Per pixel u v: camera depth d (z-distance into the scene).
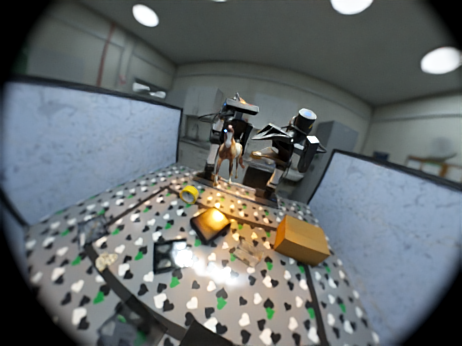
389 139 0.858
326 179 0.657
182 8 0.533
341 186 0.490
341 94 1.376
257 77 1.706
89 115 0.196
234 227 0.456
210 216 0.437
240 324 0.097
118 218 0.256
